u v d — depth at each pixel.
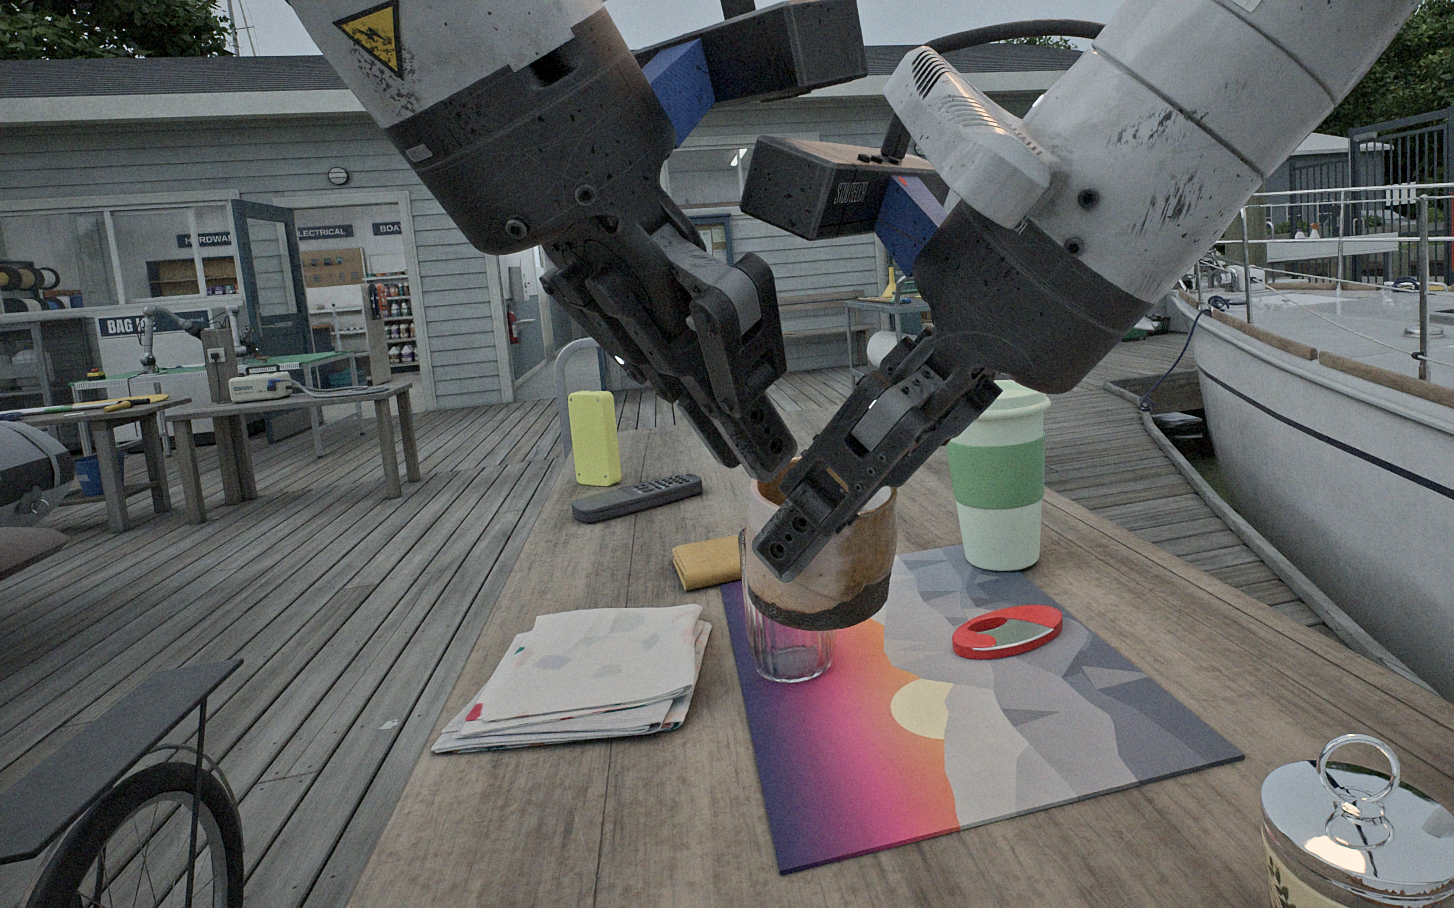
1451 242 7.871
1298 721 0.460
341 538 3.828
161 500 4.615
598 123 0.219
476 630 2.666
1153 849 0.373
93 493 4.325
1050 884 0.357
